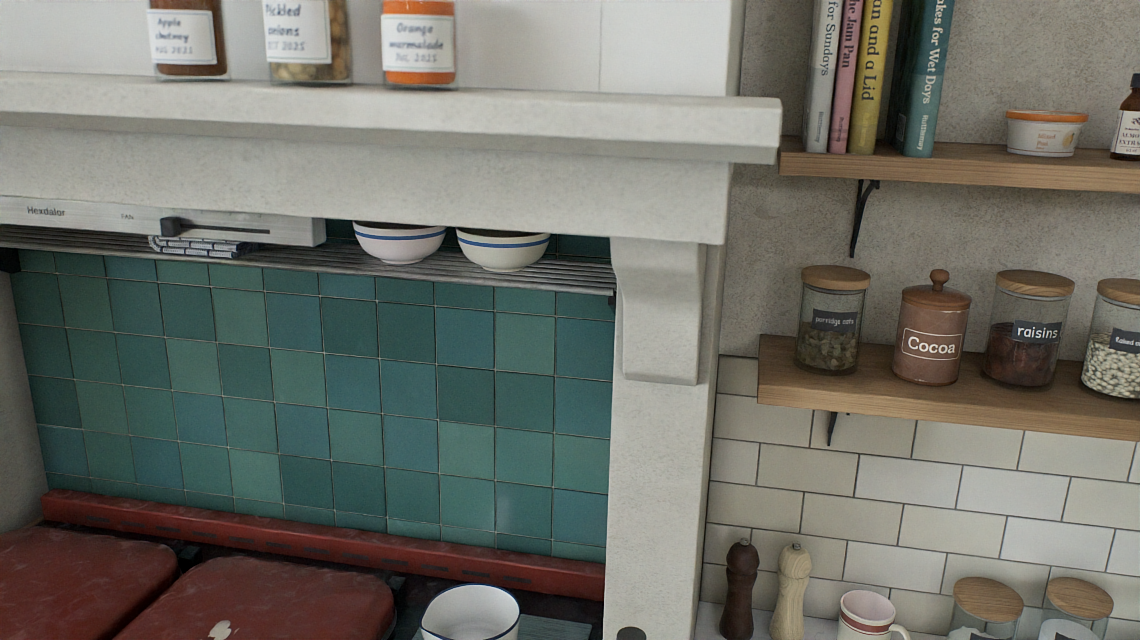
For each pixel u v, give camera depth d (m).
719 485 1.435
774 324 1.345
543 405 1.456
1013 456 1.321
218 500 1.655
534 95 0.767
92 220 1.003
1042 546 1.354
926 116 1.017
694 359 1.040
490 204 0.879
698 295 0.975
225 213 0.965
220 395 1.586
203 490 1.656
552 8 0.828
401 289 1.446
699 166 0.826
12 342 1.621
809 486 1.403
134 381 1.613
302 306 1.494
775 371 1.196
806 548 1.436
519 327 1.424
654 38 0.817
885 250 1.278
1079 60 1.155
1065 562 1.354
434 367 1.477
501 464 1.507
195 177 0.937
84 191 0.971
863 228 1.275
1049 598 1.304
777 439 1.391
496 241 1.220
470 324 1.439
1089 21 1.140
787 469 1.402
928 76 1.004
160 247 1.331
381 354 1.490
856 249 1.286
